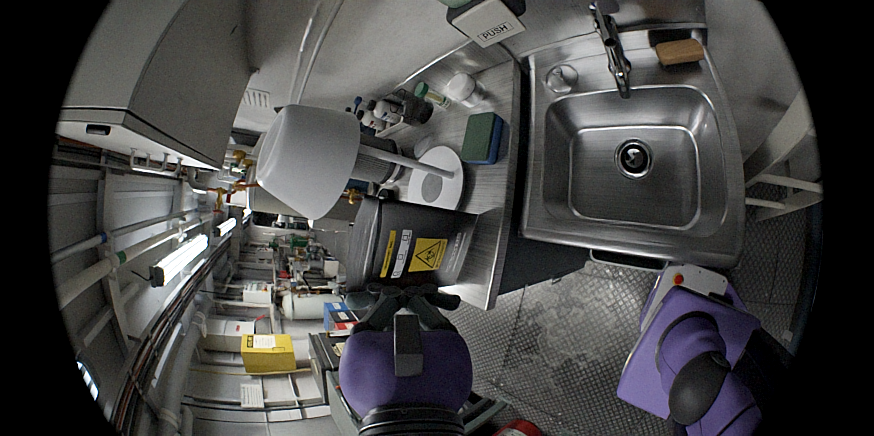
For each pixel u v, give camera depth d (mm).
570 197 428
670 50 143
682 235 174
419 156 582
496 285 375
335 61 455
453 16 210
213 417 565
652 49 186
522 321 1170
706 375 73
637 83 224
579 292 951
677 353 169
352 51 418
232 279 2772
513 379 1112
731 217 108
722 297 269
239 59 316
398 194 641
